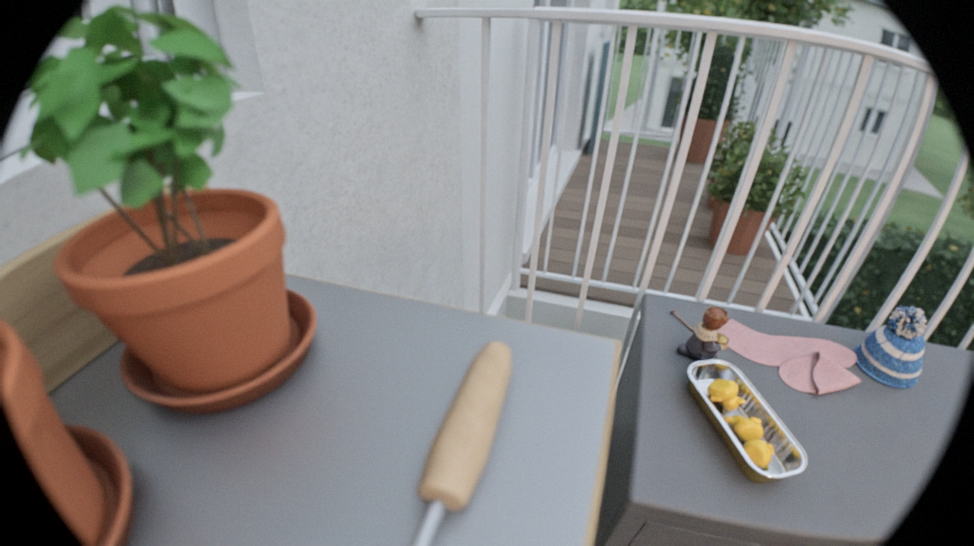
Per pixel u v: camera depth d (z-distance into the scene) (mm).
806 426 533
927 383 584
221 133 236
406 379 279
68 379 265
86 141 158
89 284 180
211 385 249
